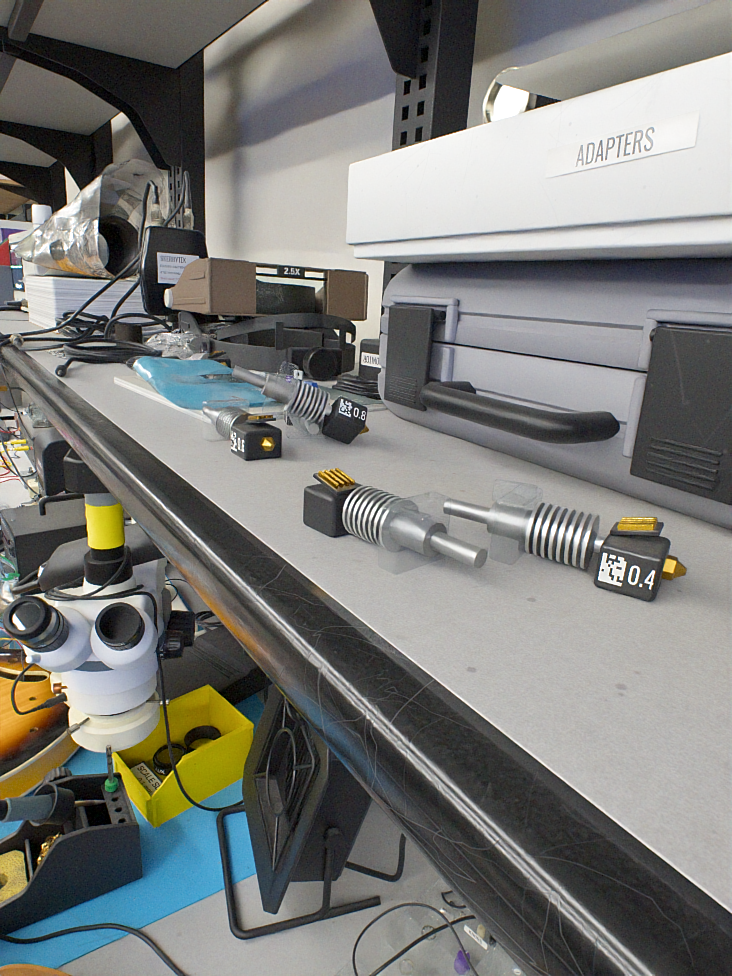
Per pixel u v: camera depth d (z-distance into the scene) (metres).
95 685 0.642
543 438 0.276
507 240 0.285
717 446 0.233
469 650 0.160
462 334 0.366
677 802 0.114
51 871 0.570
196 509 0.250
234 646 0.966
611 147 0.228
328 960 0.568
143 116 1.191
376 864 0.669
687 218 0.211
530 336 0.321
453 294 0.371
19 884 0.585
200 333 0.705
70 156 1.797
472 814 0.114
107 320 0.912
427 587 0.194
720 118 0.194
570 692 0.146
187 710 0.811
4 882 0.601
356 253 0.401
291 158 1.160
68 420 0.414
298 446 0.358
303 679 0.162
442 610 0.180
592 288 0.290
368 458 0.342
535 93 0.269
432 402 0.336
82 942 0.566
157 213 0.841
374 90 0.936
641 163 0.219
